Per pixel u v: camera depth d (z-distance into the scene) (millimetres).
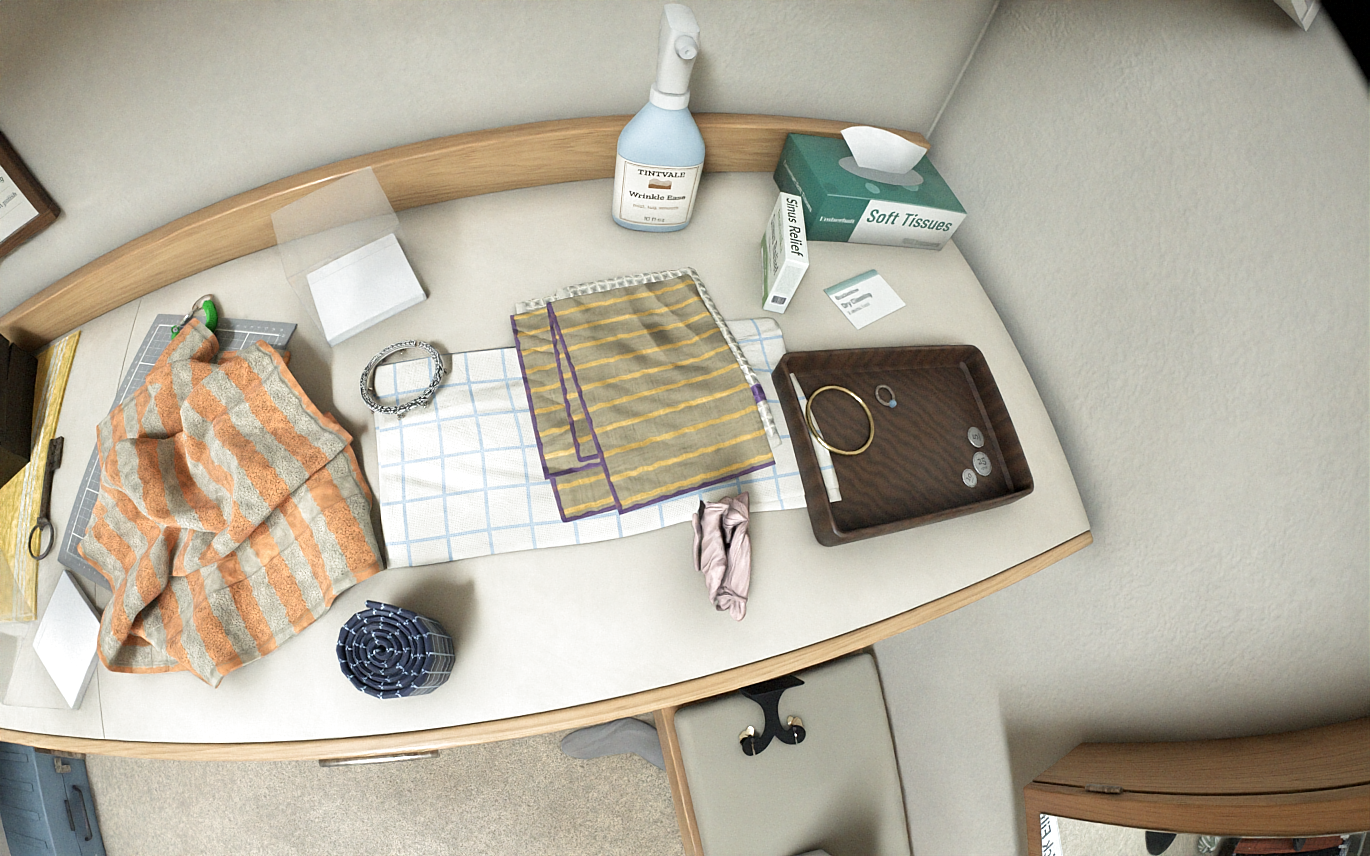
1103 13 196
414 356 442
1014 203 434
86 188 324
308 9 280
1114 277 333
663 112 374
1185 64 144
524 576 382
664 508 401
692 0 353
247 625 347
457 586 377
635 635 371
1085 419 416
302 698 340
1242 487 223
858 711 757
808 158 467
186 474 374
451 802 1076
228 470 356
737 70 436
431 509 394
